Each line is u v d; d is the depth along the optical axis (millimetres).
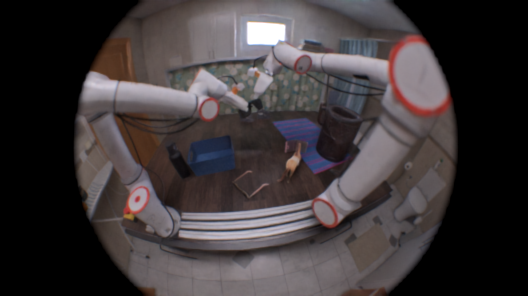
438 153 673
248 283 716
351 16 1157
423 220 735
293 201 581
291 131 1073
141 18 676
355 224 1131
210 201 560
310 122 1223
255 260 910
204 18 951
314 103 1437
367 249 845
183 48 1312
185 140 945
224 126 1122
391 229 937
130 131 1130
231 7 1079
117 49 558
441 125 597
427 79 62
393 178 1276
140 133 1352
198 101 346
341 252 902
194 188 608
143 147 1416
